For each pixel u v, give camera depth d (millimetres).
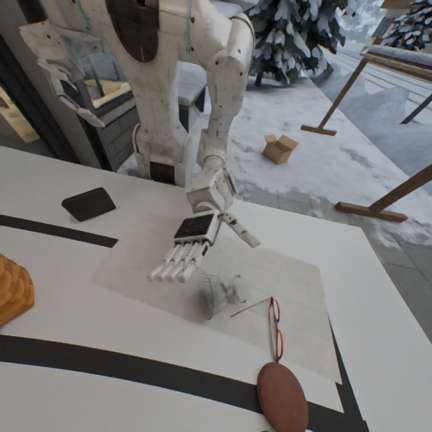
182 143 625
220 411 327
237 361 373
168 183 776
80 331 372
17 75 1105
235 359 375
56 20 440
